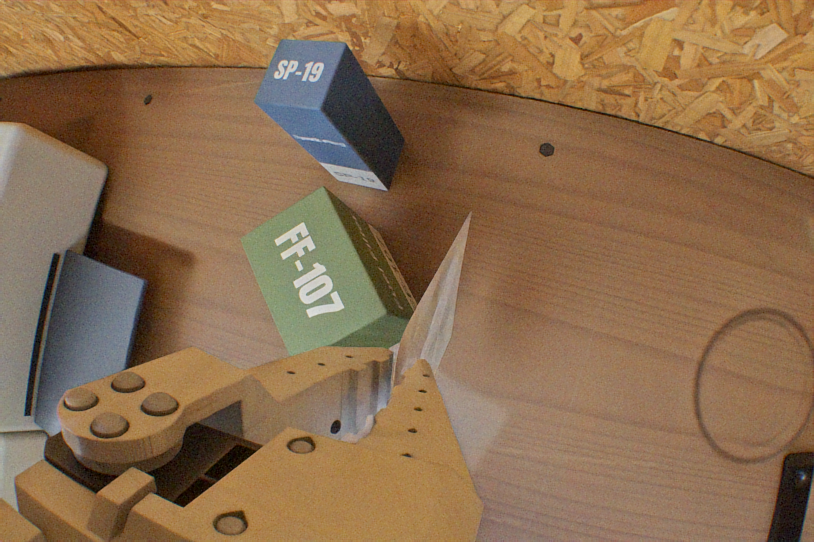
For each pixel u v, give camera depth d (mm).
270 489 61
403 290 231
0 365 238
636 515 205
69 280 274
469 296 244
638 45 178
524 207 245
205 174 294
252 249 191
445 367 241
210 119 302
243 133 293
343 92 185
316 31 243
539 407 227
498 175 250
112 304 261
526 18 188
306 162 278
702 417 206
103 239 309
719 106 194
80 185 281
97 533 50
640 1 151
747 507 189
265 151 286
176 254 290
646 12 155
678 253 222
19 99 382
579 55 202
